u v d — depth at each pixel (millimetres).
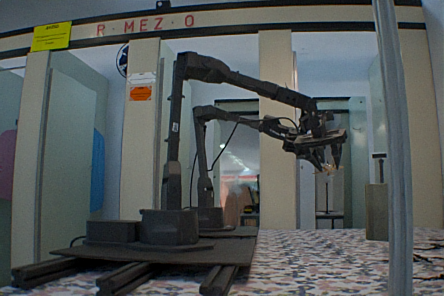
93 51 3347
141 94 2066
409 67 1871
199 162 1315
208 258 637
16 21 2961
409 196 339
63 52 2515
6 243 2841
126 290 497
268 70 1980
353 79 2956
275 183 1889
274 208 1871
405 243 336
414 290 497
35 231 2059
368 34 2991
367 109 2904
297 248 1047
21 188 2102
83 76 2817
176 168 789
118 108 3218
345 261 795
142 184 1990
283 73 1966
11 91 2952
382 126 2578
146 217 767
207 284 457
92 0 2731
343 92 2953
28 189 2093
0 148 2767
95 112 3028
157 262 609
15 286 472
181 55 843
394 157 346
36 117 2155
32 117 2159
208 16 2084
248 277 644
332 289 539
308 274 663
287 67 1968
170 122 837
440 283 523
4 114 2868
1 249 2771
